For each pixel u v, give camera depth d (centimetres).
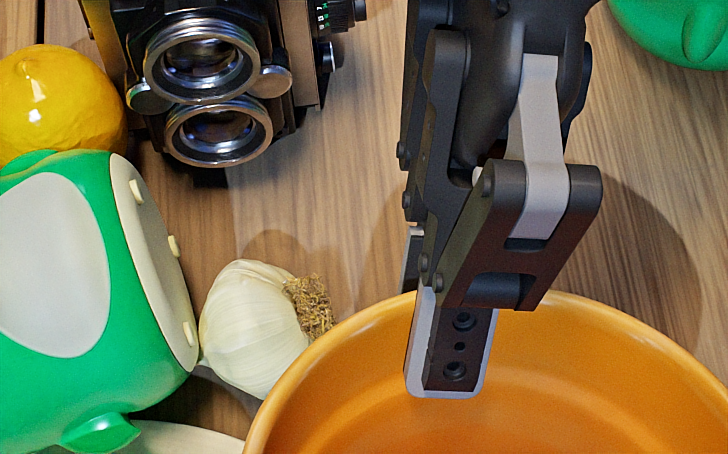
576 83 30.8
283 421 35.4
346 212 59.8
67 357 47.7
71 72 54.9
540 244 31.4
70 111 54.5
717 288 57.2
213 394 55.8
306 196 60.3
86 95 55.0
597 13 64.5
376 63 63.6
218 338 51.7
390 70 63.4
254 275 52.8
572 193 29.6
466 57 32.5
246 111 55.1
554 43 30.6
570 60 30.5
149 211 52.3
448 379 37.2
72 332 47.4
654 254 58.1
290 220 59.7
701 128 61.1
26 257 47.5
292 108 58.7
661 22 59.4
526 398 40.1
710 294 57.1
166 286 49.9
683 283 57.4
